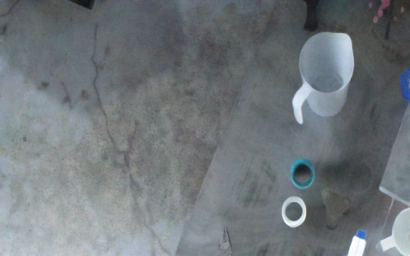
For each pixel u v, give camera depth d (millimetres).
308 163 1449
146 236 2487
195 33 2561
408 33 1449
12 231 2632
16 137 2692
